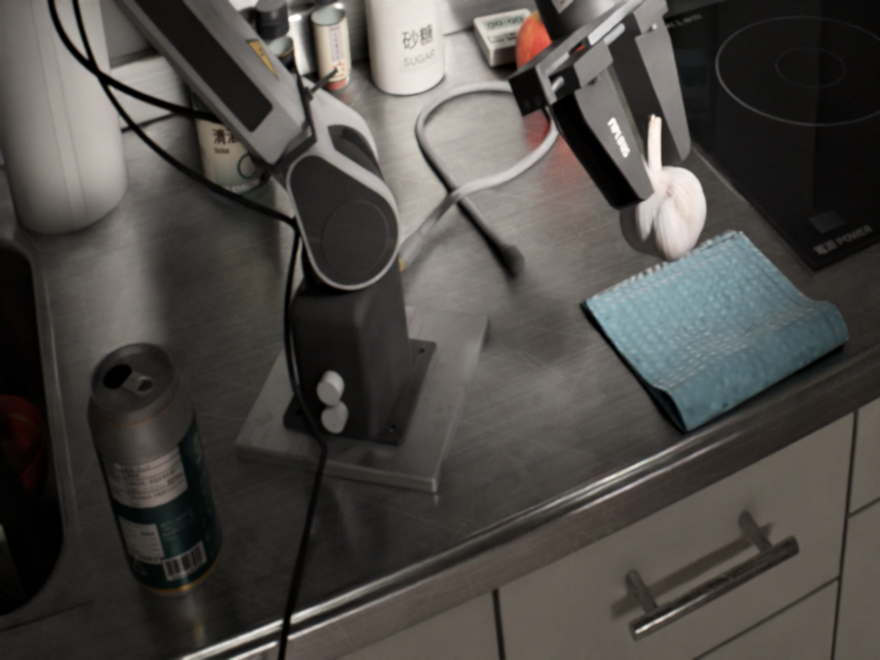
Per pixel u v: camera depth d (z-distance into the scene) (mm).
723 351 862
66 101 932
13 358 984
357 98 1157
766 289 934
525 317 913
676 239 750
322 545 727
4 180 1019
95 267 931
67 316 880
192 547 670
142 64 1087
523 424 823
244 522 736
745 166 1075
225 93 693
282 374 833
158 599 679
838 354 889
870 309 930
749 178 1060
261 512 744
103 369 656
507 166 1073
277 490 761
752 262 960
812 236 996
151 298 906
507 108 1150
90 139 960
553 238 992
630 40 772
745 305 921
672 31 1270
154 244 961
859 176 1066
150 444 632
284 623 670
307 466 773
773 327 886
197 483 669
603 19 748
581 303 925
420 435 794
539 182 1055
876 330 911
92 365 839
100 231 970
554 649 810
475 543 737
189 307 901
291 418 793
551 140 1096
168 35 665
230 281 929
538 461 796
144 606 673
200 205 1008
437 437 794
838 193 1045
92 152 964
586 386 856
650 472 792
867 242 991
